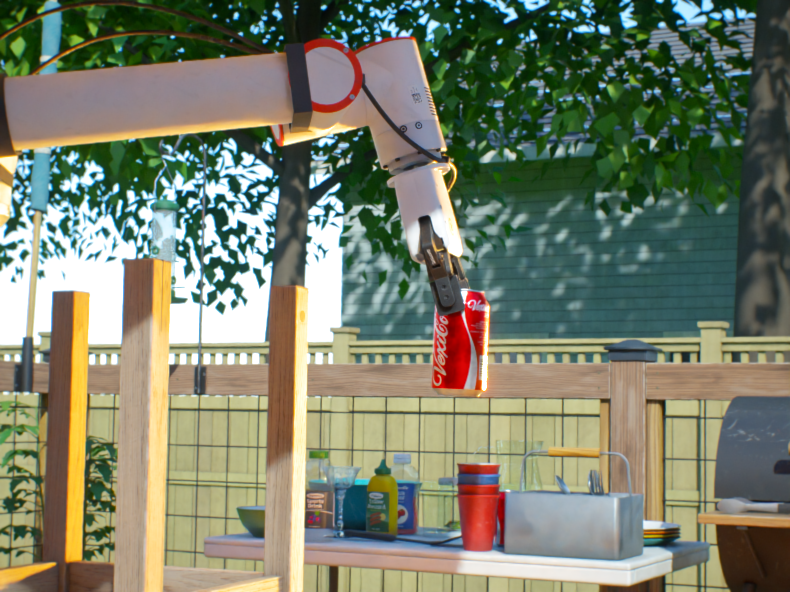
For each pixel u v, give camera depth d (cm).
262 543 322.4
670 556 309.4
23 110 149.3
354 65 155.2
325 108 154.3
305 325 195.4
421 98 167.6
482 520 304.5
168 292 163.6
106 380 433.8
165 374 162.7
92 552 388.7
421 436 892.7
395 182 166.2
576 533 293.6
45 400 439.1
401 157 167.2
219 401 958.1
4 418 1040.8
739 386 349.5
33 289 422.6
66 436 205.0
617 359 362.9
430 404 889.5
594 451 301.1
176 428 973.9
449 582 876.3
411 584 887.5
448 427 885.0
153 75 152.5
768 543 286.5
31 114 149.5
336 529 358.1
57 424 205.8
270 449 192.6
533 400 859.8
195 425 967.4
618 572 285.8
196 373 419.1
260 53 174.4
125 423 160.5
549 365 371.5
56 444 205.6
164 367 162.6
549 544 296.0
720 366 351.9
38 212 424.5
